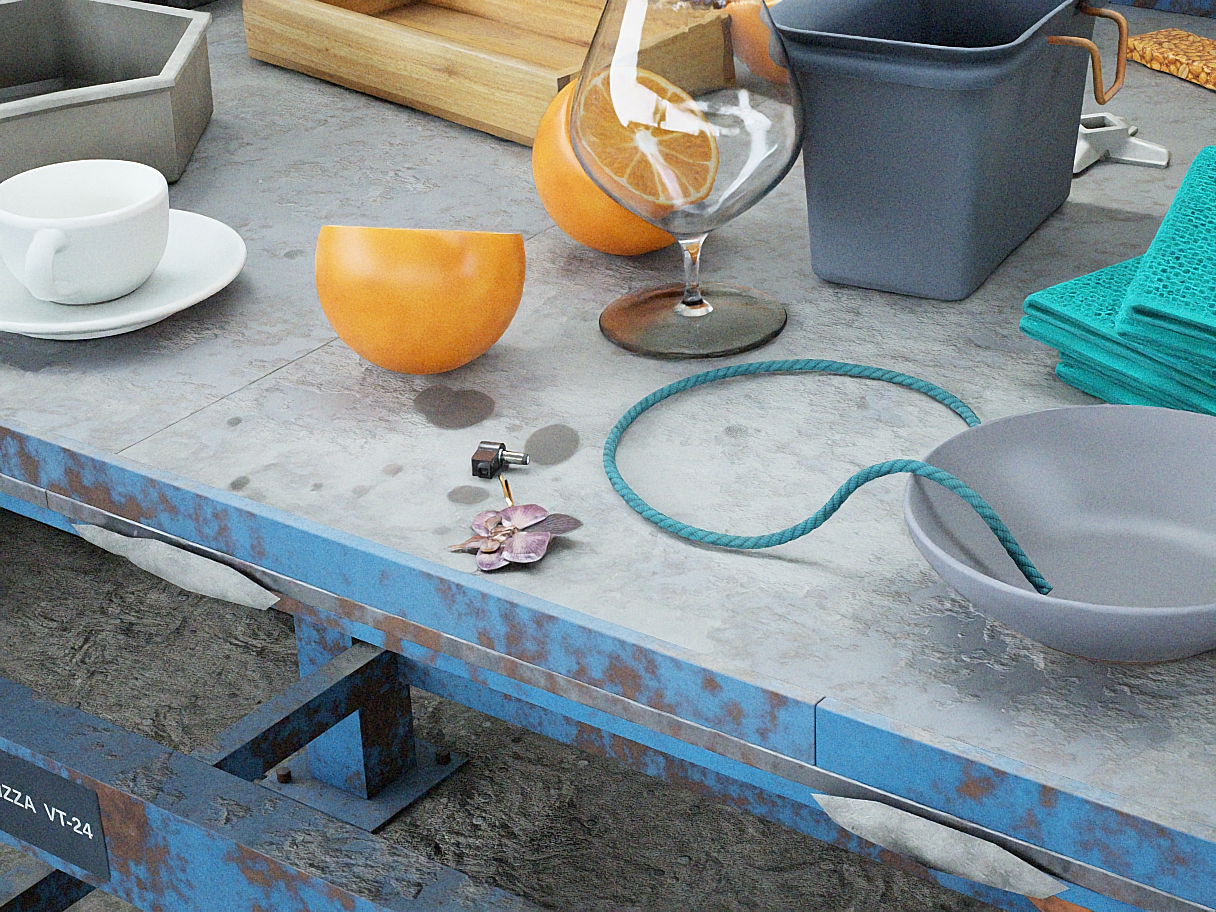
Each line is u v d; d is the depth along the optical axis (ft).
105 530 3.508
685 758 3.483
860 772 2.836
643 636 2.989
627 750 6.788
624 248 4.211
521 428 3.710
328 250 3.750
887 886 6.989
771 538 3.314
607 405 3.770
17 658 8.302
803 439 3.639
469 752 7.685
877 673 3.053
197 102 4.903
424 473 3.590
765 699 2.881
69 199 4.258
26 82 5.199
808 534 3.379
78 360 3.999
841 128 3.981
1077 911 3.862
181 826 4.295
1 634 8.449
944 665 3.064
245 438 3.717
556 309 4.108
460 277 3.699
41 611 8.580
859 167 4.004
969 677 3.037
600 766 7.586
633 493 3.461
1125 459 3.334
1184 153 4.651
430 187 4.649
